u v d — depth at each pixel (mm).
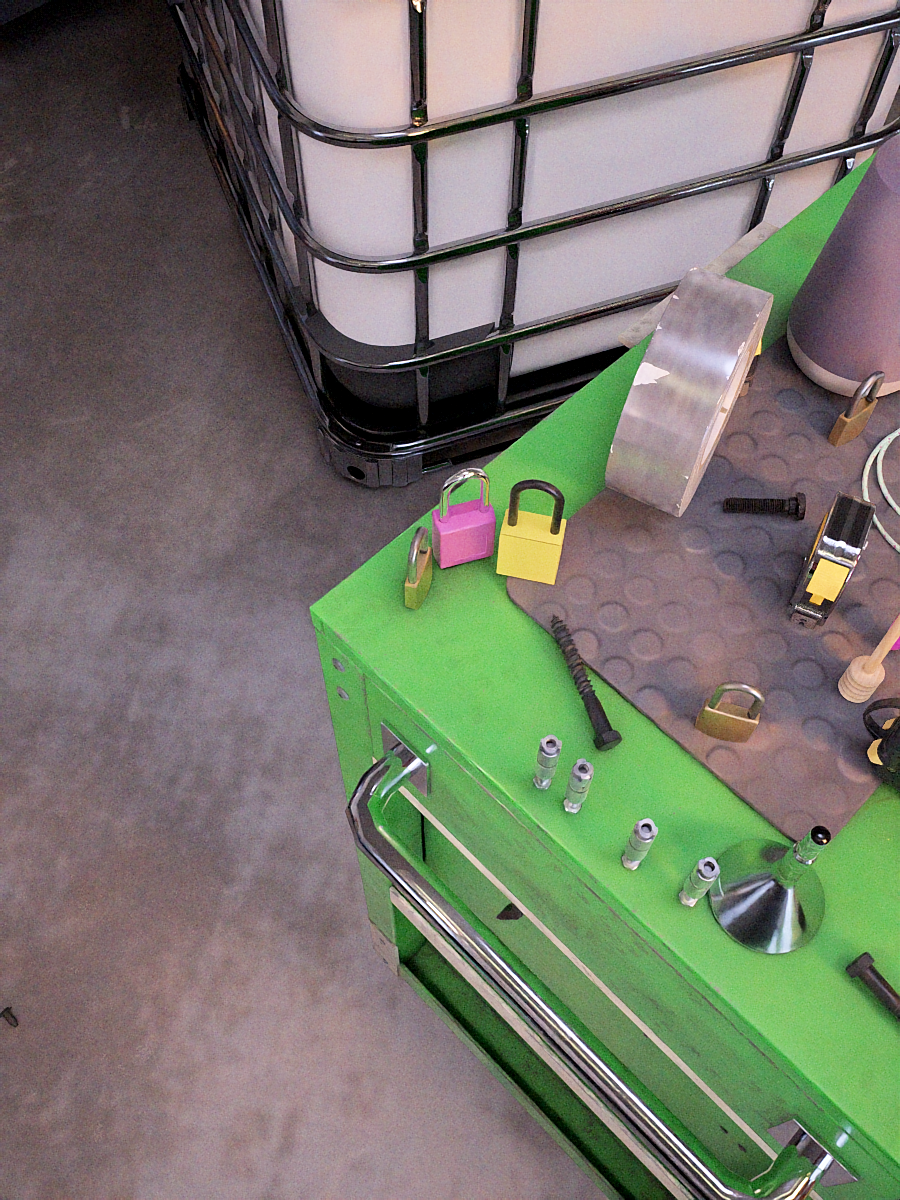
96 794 1776
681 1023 701
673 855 655
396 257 1613
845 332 764
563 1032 684
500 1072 1386
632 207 1682
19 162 2501
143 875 1713
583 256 1785
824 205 928
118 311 2284
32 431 2130
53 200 2442
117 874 1713
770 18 1531
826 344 779
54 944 1661
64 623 1927
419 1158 1526
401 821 1032
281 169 1777
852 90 1698
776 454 793
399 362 1793
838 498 696
